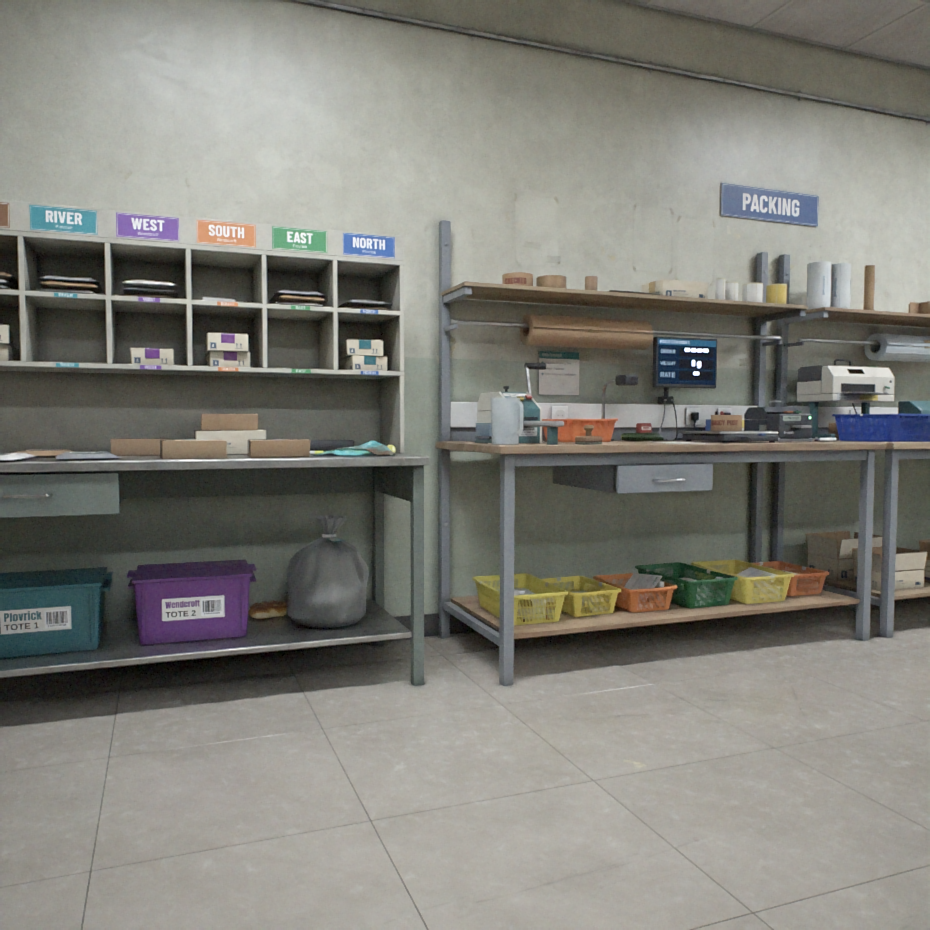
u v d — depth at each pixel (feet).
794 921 4.882
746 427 12.298
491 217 11.430
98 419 9.635
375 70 10.725
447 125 11.125
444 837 5.863
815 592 11.576
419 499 9.153
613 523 12.418
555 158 11.743
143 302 8.906
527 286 10.530
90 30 9.484
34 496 7.589
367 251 9.717
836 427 12.869
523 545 11.880
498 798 6.477
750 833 5.931
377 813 6.222
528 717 8.265
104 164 9.611
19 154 9.287
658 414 12.425
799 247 13.444
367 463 8.812
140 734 7.787
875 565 11.930
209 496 10.087
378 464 8.857
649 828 6.001
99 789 6.618
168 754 7.320
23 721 8.120
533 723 8.099
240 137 10.152
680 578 11.632
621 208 12.182
